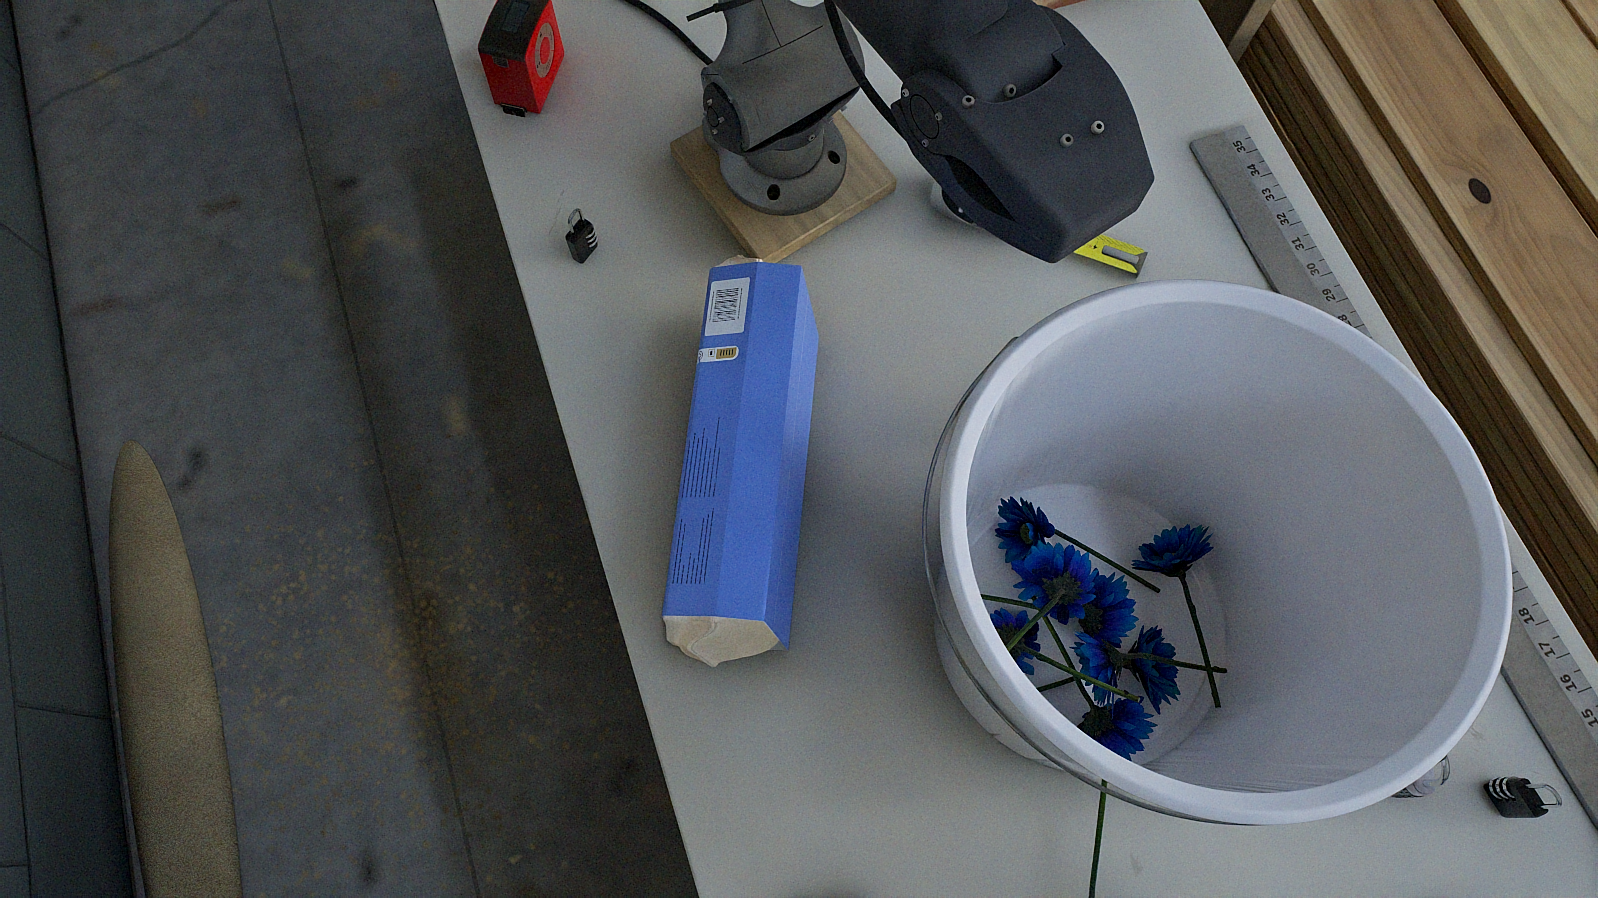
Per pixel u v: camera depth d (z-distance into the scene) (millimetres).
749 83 741
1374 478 591
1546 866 718
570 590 1644
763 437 687
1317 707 605
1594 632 1278
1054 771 733
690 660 756
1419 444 553
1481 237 1328
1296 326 564
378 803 1535
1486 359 1298
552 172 892
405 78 1962
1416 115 1388
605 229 874
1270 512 687
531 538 1671
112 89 1943
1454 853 720
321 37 1990
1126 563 780
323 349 1776
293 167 1894
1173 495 763
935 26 529
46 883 1334
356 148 1910
